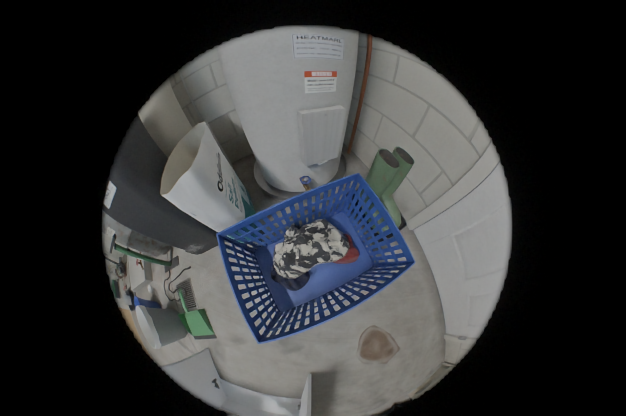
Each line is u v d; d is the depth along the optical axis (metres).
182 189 0.236
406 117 0.362
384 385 0.329
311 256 0.495
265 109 0.298
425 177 0.452
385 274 0.438
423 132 0.334
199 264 0.649
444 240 0.452
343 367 0.441
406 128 0.403
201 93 0.313
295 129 0.375
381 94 0.379
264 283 0.619
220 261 0.656
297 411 0.254
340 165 0.842
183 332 0.444
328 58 0.146
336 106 0.318
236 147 0.799
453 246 0.398
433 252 0.546
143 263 0.537
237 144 0.781
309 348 0.498
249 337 0.516
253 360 0.461
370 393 0.312
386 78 0.275
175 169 0.295
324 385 0.392
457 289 0.371
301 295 0.594
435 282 0.562
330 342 0.507
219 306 0.570
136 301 0.304
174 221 0.350
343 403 0.293
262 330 0.534
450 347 0.273
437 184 0.401
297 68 0.172
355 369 0.428
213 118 0.511
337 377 0.414
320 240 0.504
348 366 0.441
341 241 0.500
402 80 0.219
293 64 0.158
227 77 0.183
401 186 0.632
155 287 0.568
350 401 0.297
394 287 0.584
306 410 0.147
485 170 0.123
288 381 0.409
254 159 0.898
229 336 0.510
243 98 0.262
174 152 0.292
